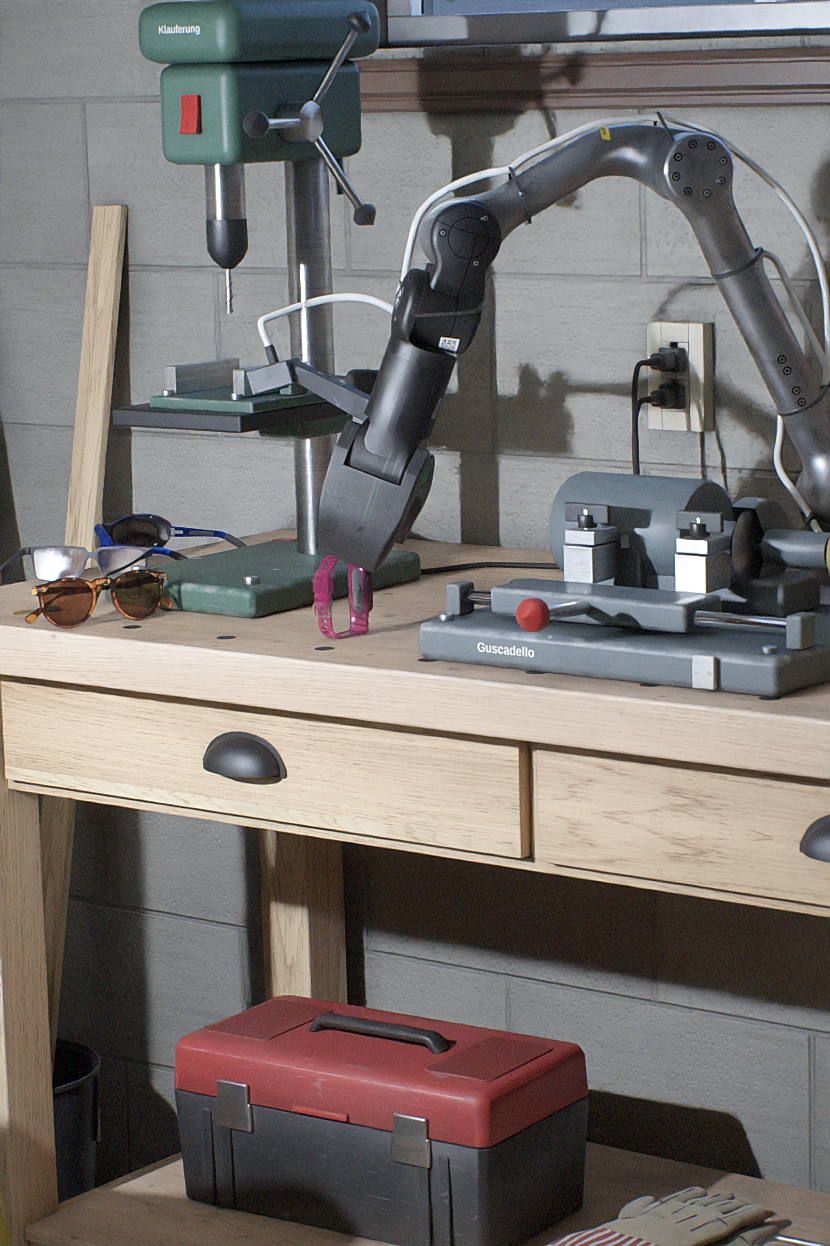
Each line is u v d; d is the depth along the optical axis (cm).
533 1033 368.7
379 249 364.7
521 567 344.5
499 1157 323.0
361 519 298.8
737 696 273.0
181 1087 341.8
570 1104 334.1
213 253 323.4
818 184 329.4
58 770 324.3
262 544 346.3
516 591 290.6
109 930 407.3
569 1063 333.2
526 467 357.0
